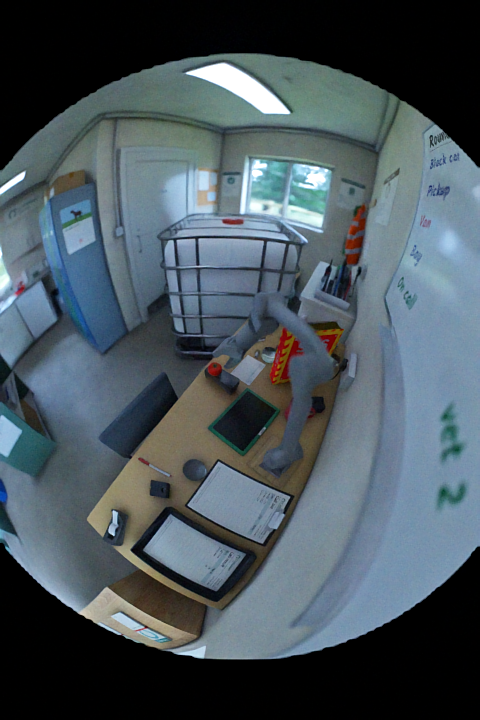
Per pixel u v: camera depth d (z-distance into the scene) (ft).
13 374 3.167
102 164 2.202
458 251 0.433
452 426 0.384
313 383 1.131
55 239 2.636
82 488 2.992
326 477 1.536
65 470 3.136
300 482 1.965
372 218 3.790
